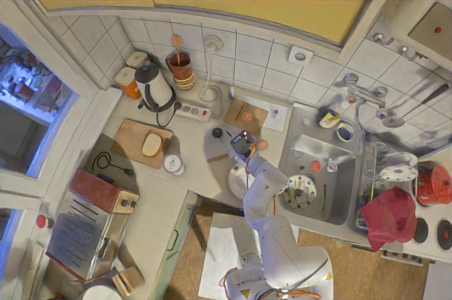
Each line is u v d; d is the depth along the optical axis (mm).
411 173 706
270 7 309
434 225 753
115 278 622
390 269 1378
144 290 717
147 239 791
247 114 966
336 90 774
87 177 668
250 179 861
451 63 246
